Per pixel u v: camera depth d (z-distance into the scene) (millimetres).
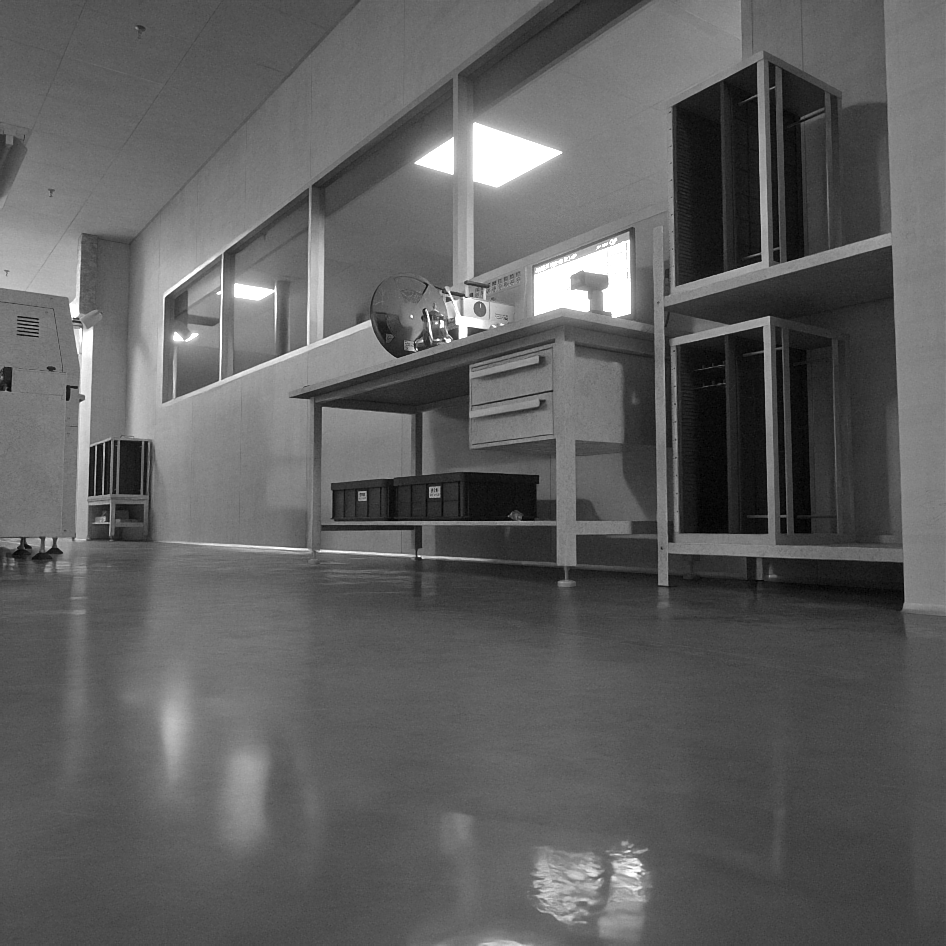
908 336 1664
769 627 1400
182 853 442
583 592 2108
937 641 1235
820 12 2463
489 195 5099
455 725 722
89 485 8717
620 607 1733
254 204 6159
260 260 6346
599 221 5537
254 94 5967
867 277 2053
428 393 3600
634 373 2565
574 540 2327
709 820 491
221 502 6481
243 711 775
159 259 8199
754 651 1138
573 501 2333
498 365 2556
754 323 2114
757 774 581
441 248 6083
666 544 2289
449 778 572
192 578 2641
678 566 2812
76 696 842
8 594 2048
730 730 704
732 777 574
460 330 3188
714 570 2692
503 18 3740
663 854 441
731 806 515
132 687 888
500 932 357
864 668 1005
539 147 4448
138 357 8705
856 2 2373
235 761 612
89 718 747
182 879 410
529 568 3226
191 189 7436
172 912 375
